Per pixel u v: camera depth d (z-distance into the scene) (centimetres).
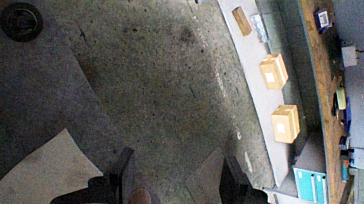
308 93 227.0
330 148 160.3
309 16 122.0
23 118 36.4
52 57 39.5
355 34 162.1
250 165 240.3
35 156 37.7
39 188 38.1
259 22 199.9
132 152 14.8
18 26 33.5
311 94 225.0
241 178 12.4
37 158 38.0
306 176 198.5
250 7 203.9
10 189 34.6
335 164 172.5
